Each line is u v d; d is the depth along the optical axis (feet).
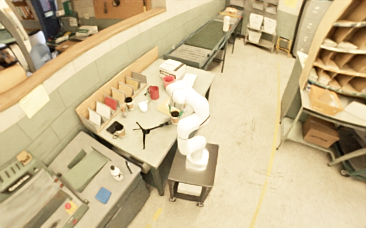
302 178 5.000
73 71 3.696
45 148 3.321
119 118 4.461
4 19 2.319
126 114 4.469
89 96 4.432
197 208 4.843
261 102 8.616
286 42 13.238
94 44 3.977
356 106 4.010
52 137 3.509
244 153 6.390
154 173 3.939
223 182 5.530
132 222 4.413
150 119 4.427
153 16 5.759
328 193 4.488
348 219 4.025
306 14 9.916
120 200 3.226
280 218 4.057
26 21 13.945
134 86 5.296
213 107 8.448
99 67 4.453
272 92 9.234
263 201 4.664
